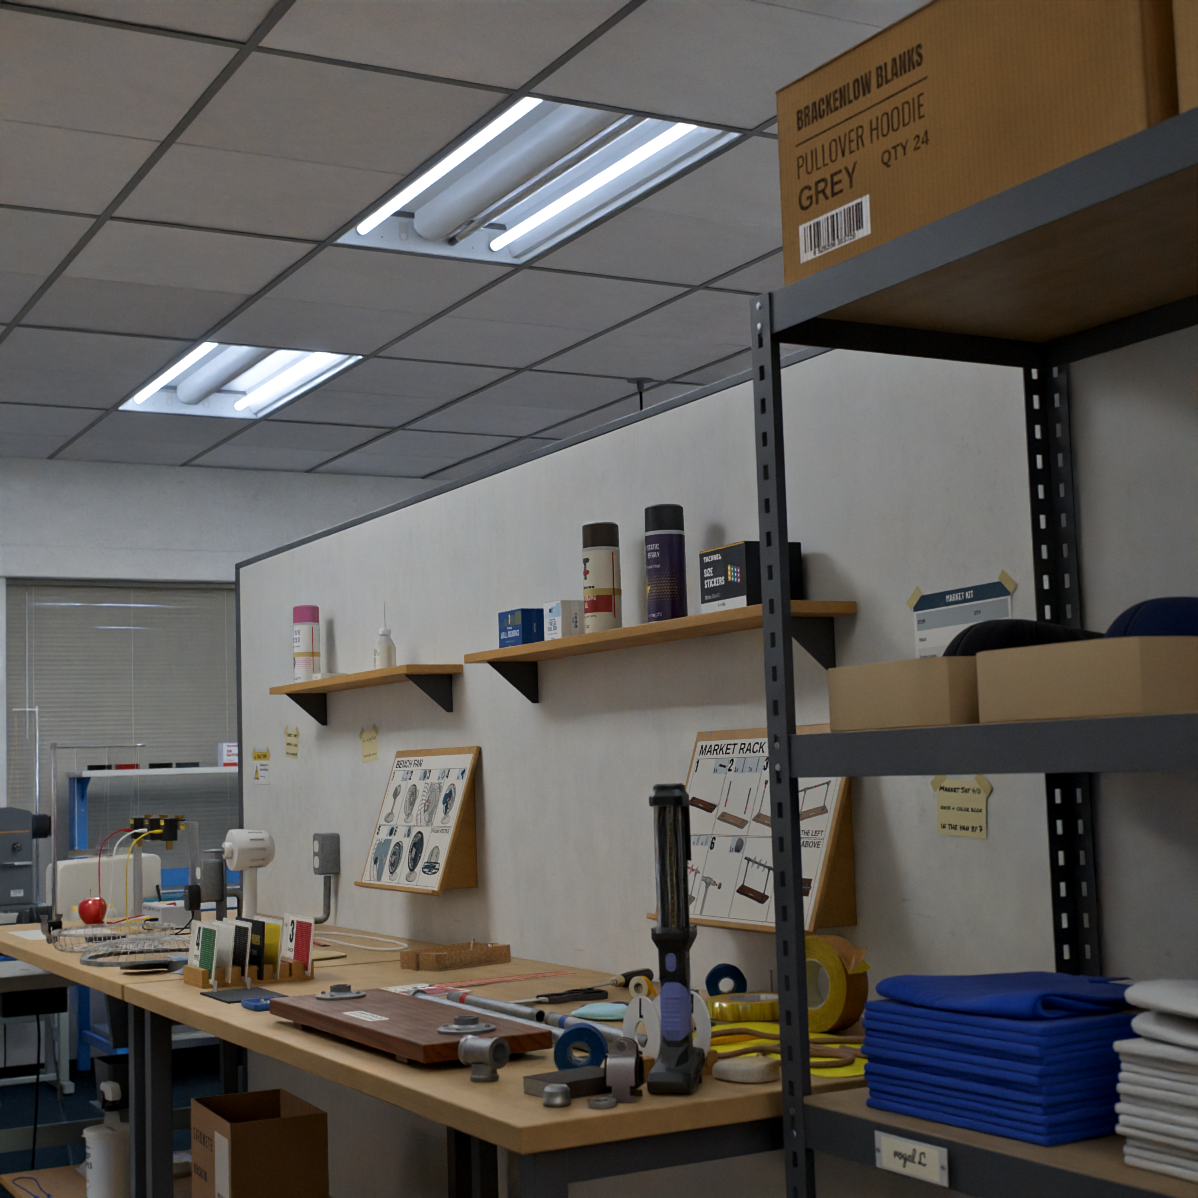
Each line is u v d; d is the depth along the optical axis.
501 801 3.665
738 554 2.692
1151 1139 1.573
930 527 2.484
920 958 2.490
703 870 2.833
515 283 5.469
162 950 3.929
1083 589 2.224
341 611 4.483
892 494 2.559
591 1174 1.952
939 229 1.777
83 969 3.623
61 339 5.978
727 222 4.927
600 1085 2.048
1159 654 1.595
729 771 2.862
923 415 2.500
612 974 3.228
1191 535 2.073
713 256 5.252
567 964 3.404
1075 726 1.603
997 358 2.235
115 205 4.596
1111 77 1.624
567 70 3.817
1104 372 2.198
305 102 3.951
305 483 8.722
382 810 4.084
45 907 5.163
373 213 5.027
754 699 2.860
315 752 4.634
